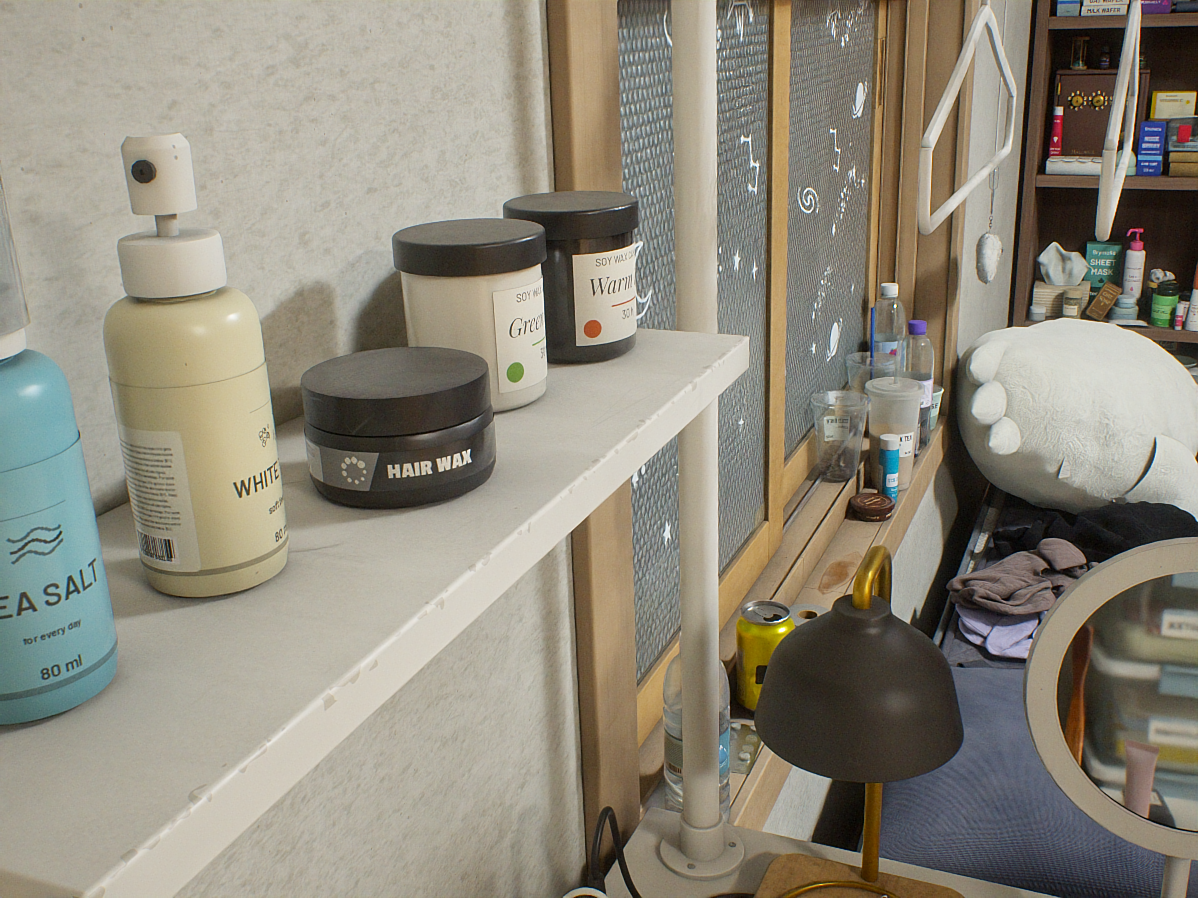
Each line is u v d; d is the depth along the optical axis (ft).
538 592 2.639
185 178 1.158
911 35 7.301
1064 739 2.316
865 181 7.459
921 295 7.831
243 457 1.212
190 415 1.174
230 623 1.197
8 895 0.864
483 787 2.494
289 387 1.786
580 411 1.771
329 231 1.835
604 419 1.733
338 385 1.444
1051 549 7.436
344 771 2.021
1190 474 8.140
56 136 1.363
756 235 5.051
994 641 6.953
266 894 1.861
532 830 2.739
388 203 1.970
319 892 1.991
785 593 5.481
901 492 6.813
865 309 7.710
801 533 6.039
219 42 1.582
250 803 0.987
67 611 1.024
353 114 1.860
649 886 2.860
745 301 5.314
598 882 2.411
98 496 1.473
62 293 1.393
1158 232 11.588
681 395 1.838
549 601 2.696
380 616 1.200
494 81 2.241
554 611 2.726
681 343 2.095
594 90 2.519
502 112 2.280
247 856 1.808
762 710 2.397
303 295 1.794
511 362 1.750
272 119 1.692
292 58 1.717
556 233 1.912
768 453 5.501
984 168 2.944
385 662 1.151
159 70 1.492
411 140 2.012
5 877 0.860
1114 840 4.734
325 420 1.427
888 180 7.618
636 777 3.184
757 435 5.477
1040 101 10.769
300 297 1.788
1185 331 10.919
